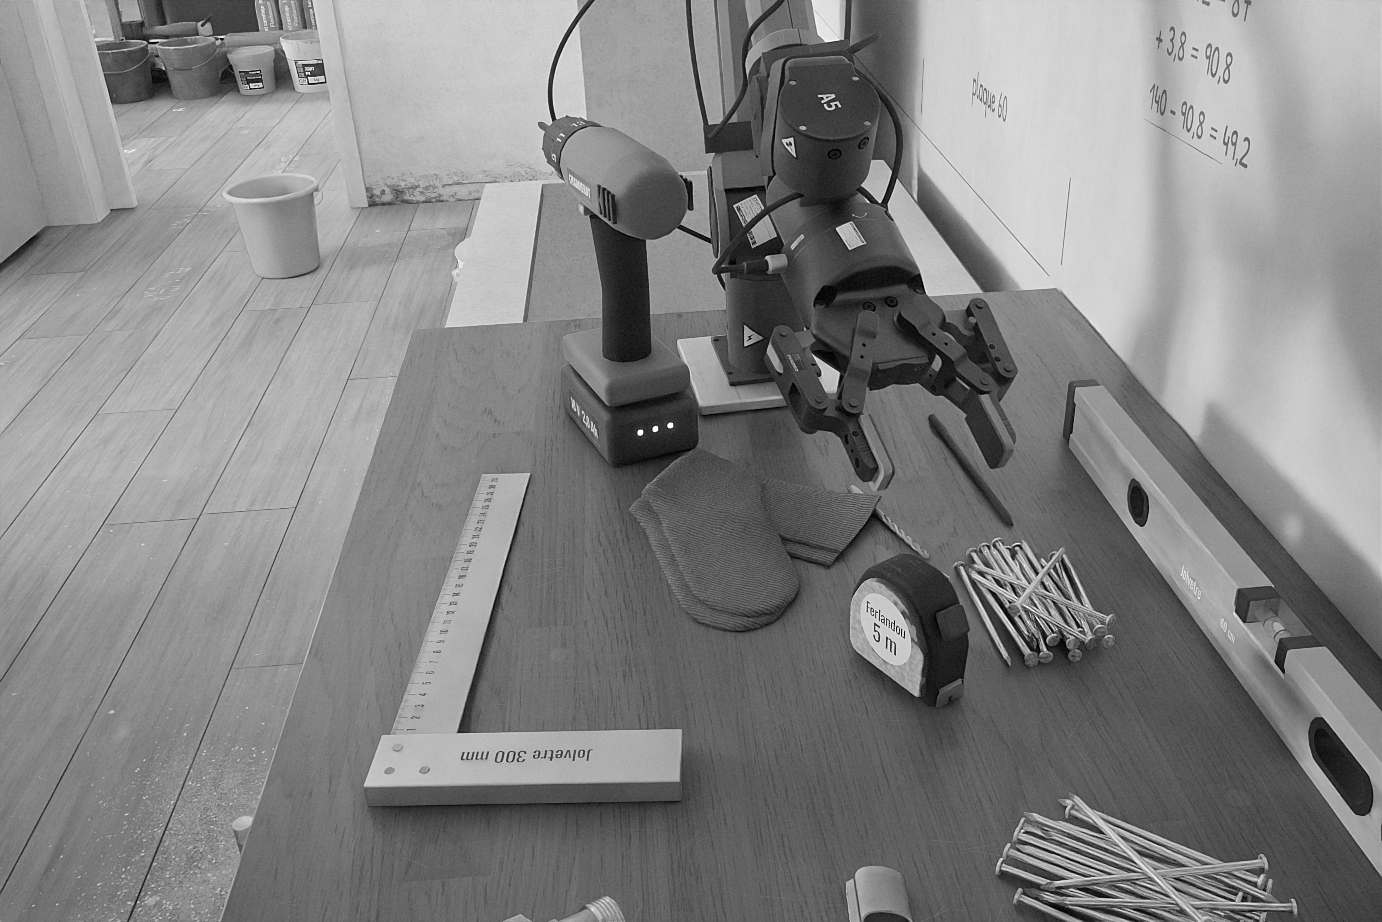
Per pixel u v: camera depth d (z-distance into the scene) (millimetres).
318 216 4510
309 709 714
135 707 2149
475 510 892
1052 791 634
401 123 4460
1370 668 707
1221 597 717
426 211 4509
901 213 1558
